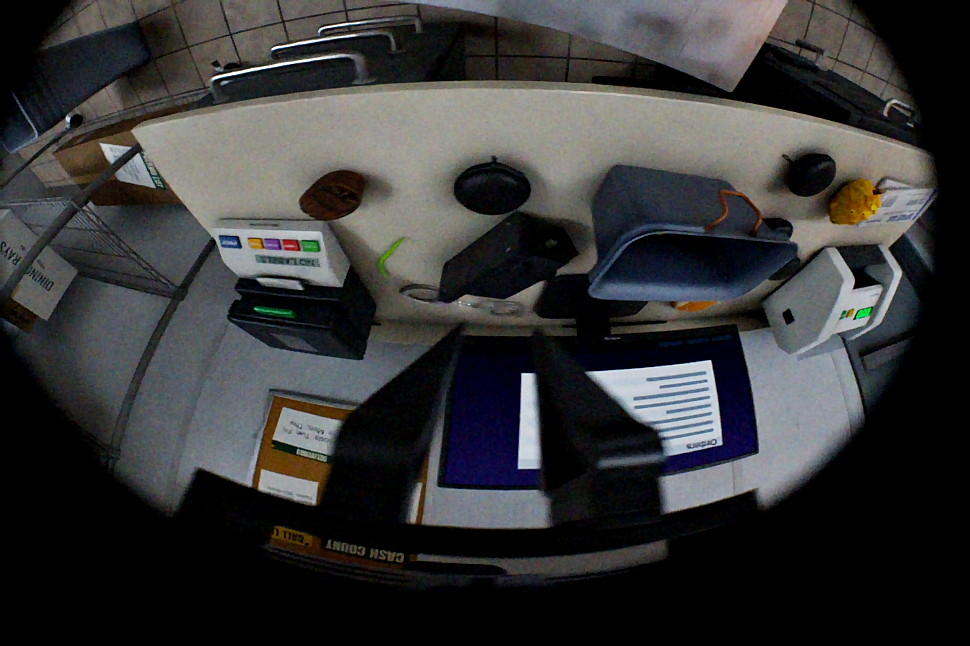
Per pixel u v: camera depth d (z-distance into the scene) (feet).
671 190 1.052
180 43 2.781
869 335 2.052
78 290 2.739
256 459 1.597
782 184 1.139
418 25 2.187
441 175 1.276
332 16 2.712
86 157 2.773
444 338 0.389
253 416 1.908
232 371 2.196
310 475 1.560
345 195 1.246
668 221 0.834
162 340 2.357
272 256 1.547
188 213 3.810
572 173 1.223
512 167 1.222
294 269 1.573
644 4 0.721
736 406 1.238
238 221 1.550
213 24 2.649
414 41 1.966
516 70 3.156
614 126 1.041
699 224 0.833
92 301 2.630
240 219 1.586
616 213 1.052
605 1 0.735
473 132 1.111
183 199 1.485
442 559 1.106
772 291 1.934
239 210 1.525
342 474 0.191
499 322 2.368
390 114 1.068
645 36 0.804
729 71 0.836
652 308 2.121
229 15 2.588
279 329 1.555
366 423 0.225
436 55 1.611
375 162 1.241
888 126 0.848
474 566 0.270
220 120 1.088
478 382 1.536
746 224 0.923
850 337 1.481
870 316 1.335
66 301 2.582
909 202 0.969
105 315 2.501
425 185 1.323
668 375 1.452
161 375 2.073
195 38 2.760
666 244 1.236
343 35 1.641
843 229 1.326
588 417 0.262
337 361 2.323
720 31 0.733
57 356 1.962
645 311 2.161
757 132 0.963
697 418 1.243
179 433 1.674
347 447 0.202
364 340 1.937
